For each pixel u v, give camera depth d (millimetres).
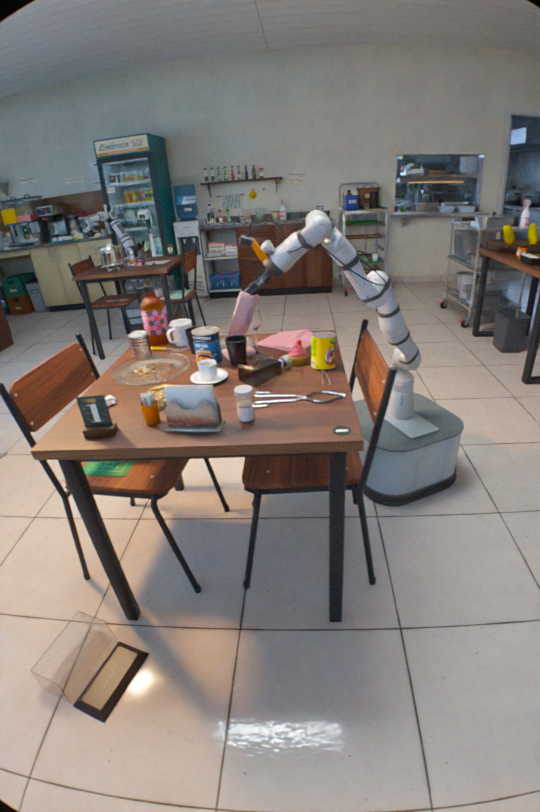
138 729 1047
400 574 1471
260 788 912
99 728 1047
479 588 1387
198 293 5389
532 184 7233
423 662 1177
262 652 1246
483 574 1437
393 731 1013
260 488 1270
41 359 3751
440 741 976
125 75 4429
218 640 1289
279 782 923
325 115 4600
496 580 1408
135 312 4249
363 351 1364
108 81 4461
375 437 1130
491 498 1781
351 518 1737
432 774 907
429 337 3601
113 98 4560
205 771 951
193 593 1454
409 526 1675
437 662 1172
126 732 1039
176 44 3820
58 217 5117
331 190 5022
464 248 3810
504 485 1848
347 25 3594
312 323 4157
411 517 1718
